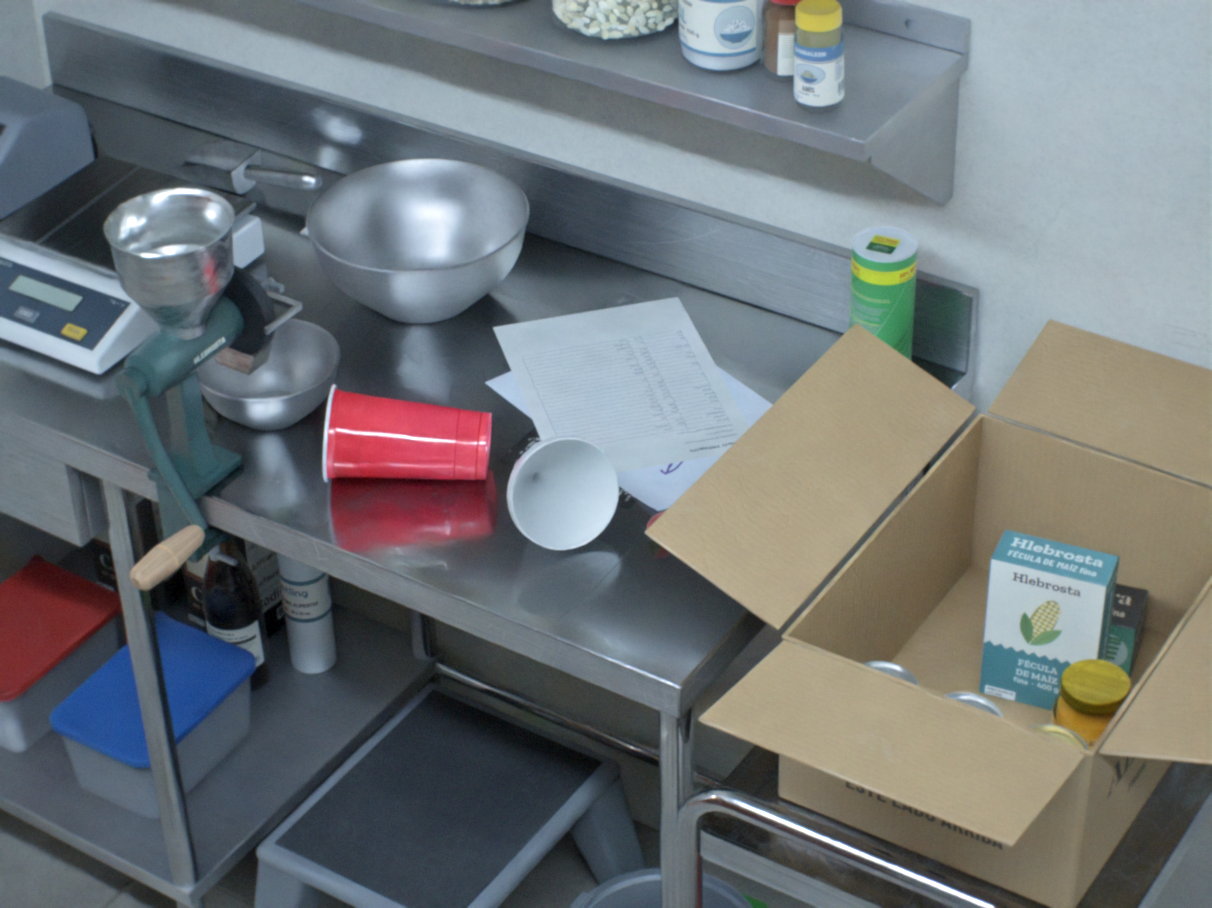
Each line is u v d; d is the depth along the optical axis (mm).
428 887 2960
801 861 2266
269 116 3051
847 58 2457
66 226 2804
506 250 2693
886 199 2622
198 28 3067
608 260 2860
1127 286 2509
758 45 2431
